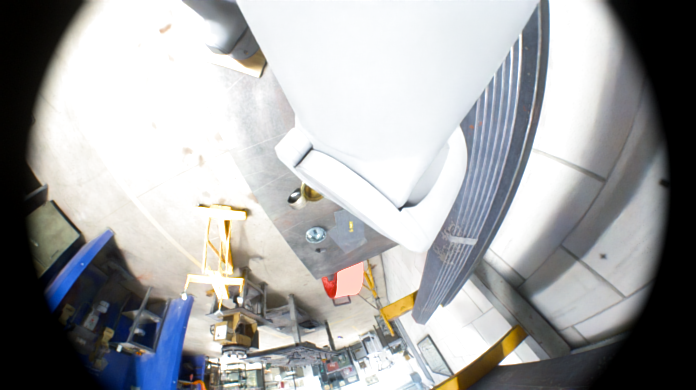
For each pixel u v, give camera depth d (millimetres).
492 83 91
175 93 823
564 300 227
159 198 1089
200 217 1317
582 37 97
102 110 593
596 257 160
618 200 118
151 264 1316
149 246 1222
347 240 735
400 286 2019
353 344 6029
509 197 218
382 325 4468
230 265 1592
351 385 4590
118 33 425
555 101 195
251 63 332
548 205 272
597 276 153
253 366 4717
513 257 400
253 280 1939
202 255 1510
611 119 107
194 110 933
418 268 1236
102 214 868
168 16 549
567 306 215
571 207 216
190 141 1017
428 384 2564
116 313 980
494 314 508
